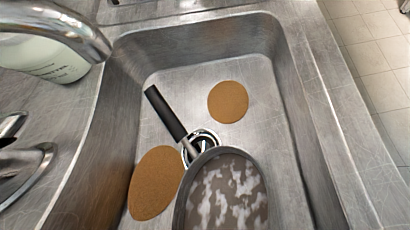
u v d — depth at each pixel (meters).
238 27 0.563
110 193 0.434
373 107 1.252
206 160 0.489
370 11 1.647
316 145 0.389
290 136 0.528
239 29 0.569
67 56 0.398
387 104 1.260
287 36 0.492
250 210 0.451
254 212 0.450
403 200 0.338
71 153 0.373
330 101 0.411
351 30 1.553
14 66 0.367
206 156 0.466
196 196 0.464
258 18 0.551
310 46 0.479
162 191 0.469
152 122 0.551
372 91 1.305
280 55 0.551
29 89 0.438
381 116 1.224
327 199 0.373
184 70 0.631
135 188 0.475
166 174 0.484
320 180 0.389
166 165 0.493
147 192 0.470
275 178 0.482
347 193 0.334
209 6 0.553
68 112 0.407
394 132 1.179
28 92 0.435
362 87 1.320
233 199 0.460
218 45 0.599
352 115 0.397
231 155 0.504
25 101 0.424
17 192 0.353
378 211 0.330
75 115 0.403
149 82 0.611
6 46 0.361
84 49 0.172
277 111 0.563
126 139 0.486
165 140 0.527
